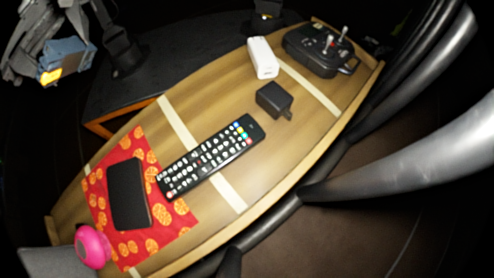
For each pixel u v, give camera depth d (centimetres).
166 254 18.4
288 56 33.6
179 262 14.7
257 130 24.4
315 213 35.2
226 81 30.5
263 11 47.0
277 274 29.1
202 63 48.3
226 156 22.8
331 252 30.5
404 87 12.7
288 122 27.0
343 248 30.6
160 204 21.6
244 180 23.4
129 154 24.6
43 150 119.3
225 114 27.6
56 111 148.6
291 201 24.9
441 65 6.5
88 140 127.6
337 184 13.0
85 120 41.2
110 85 47.0
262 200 18.1
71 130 133.0
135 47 45.7
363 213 34.0
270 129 26.6
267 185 23.1
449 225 23.1
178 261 14.7
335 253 30.2
